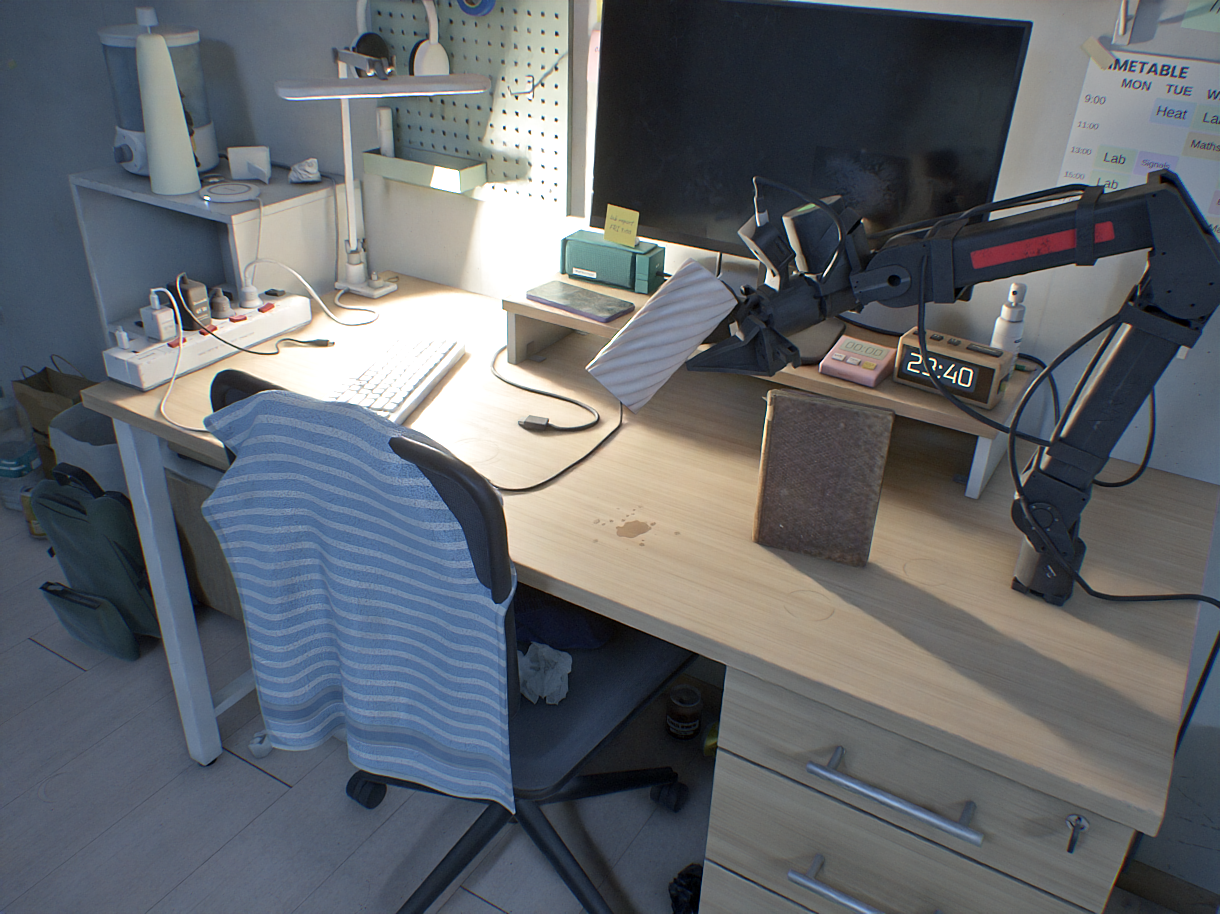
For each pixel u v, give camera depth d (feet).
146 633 6.783
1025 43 3.741
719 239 4.575
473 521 3.323
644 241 5.145
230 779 5.888
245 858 5.424
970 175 3.982
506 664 3.584
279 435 3.527
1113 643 3.401
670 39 4.370
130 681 6.564
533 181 5.510
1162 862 5.272
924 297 3.273
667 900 5.280
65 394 8.592
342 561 3.644
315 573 3.823
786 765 3.535
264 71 6.268
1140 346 3.101
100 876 5.301
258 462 3.612
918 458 4.461
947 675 3.237
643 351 3.282
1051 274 4.389
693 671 6.454
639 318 3.316
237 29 6.243
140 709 6.351
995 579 3.696
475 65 5.402
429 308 5.809
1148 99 3.942
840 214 3.359
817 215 3.352
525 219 5.705
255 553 3.826
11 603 7.211
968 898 3.355
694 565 3.714
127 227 6.419
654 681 4.574
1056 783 2.898
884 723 3.128
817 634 3.394
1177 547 3.914
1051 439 3.311
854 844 3.520
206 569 6.958
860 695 3.145
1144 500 4.210
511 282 5.939
